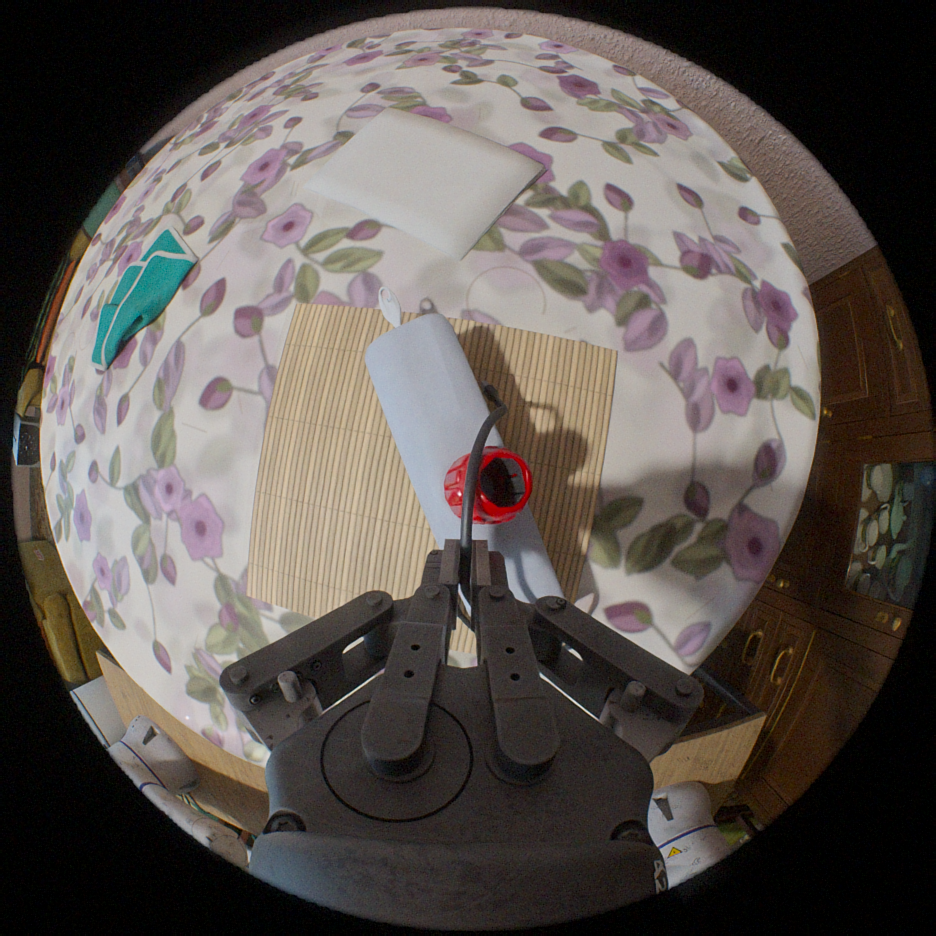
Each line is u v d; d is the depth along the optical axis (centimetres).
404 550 27.1
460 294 27.7
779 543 25.8
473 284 27.7
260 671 7.2
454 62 28.3
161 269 27.9
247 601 27.6
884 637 29.4
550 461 27.1
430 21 26.3
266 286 28.0
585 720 6.7
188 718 26.5
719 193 27.6
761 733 55.5
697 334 27.4
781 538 25.8
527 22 25.3
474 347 27.3
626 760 5.5
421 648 8.2
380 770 5.2
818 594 55.3
